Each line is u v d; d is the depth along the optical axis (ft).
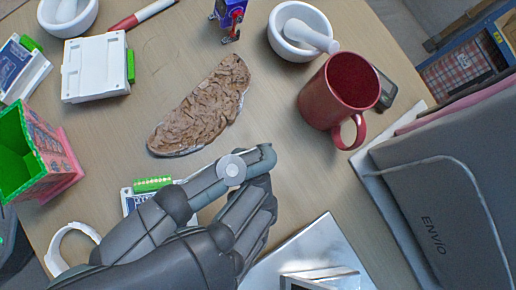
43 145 0.821
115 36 1.118
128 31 1.273
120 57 1.103
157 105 1.227
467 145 0.769
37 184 0.778
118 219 1.085
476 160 0.753
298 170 1.299
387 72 1.552
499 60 3.453
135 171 1.145
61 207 1.036
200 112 1.216
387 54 1.587
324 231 1.044
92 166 1.106
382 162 1.221
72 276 0.417
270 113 1.331
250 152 0.618
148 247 0.465
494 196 0.727
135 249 0.454
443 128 0.847
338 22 1.556
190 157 1.209
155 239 0.475
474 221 0.848
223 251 0.517
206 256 0.486
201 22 1.366
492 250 0.810
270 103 1.343
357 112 1.097
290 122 1.343
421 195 1.068
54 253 0.926
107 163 1.125
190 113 1.207
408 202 1.170
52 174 0.806
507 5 2.569
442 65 4.186
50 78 1.137
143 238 0.465
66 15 1.094
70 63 1.049
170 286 0.452
